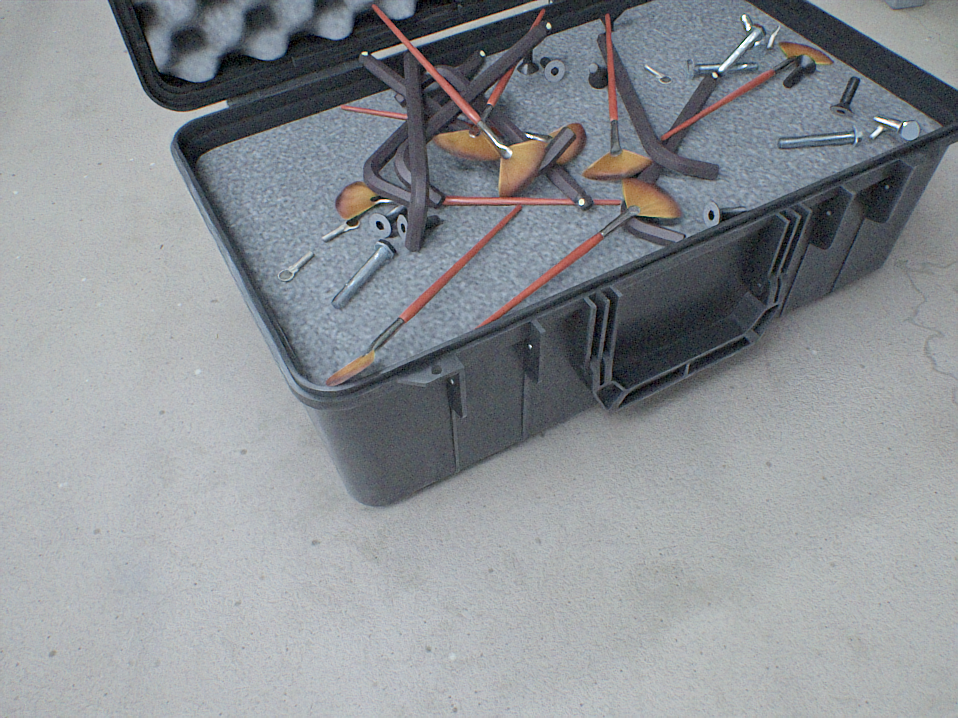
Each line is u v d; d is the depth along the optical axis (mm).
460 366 464
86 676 513
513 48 627
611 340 524
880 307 672
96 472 608
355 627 525
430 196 558
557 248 545
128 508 587
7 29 1025
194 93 623
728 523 558
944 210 741
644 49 691
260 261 551
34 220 792
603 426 612
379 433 503
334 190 594
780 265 562
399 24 670
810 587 527
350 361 493
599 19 724
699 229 550
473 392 521
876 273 696
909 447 589
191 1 580
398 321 489
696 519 561
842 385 625
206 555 561
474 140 582
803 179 577
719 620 517
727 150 602
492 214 570
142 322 701
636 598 528
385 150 589
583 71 674
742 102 637
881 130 602
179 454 614
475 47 686
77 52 983
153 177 825
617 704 488
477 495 581
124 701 502
